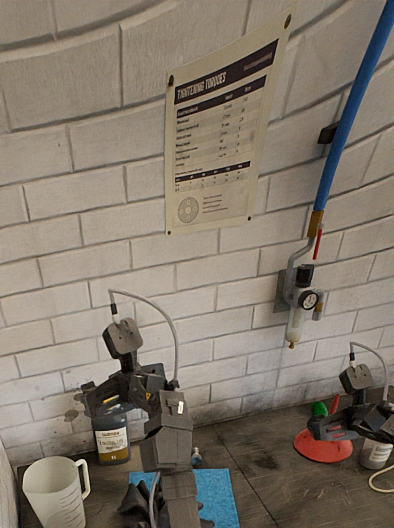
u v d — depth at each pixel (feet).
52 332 3.821
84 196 3.149
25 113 2.804
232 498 4.020
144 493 3.930
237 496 4.053
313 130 3.197
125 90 2.836
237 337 4.202
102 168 3.053
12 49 2.673
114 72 2.787
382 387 4.934
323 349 4.481
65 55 2.716
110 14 2.689
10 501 4.172
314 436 2.885
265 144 3.167
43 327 3.776
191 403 4.641
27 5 2.623
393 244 3.860
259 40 2.886
